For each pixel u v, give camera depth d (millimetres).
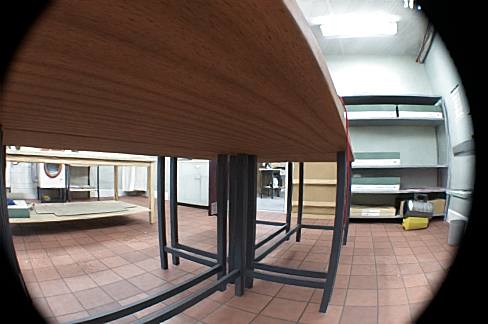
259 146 824
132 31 115
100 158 2152
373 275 1164
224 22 116
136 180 5372
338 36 2729
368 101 2865
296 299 1062
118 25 105
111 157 2277
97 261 1385
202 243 2160
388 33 2229
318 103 272
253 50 151
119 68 168
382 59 2884
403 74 2684
